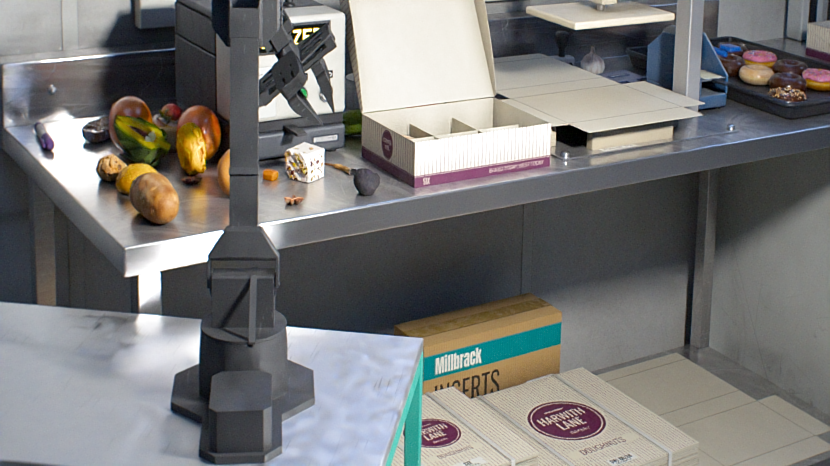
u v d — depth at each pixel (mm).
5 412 1873
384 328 3420
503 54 3410
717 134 2934
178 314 3089
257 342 1893
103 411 1890
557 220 3689
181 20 2716
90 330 2136
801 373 3678
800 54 3770
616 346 3892
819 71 3402
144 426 1855
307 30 2589
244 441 1778
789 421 3484
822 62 3485
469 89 2792
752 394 3621
